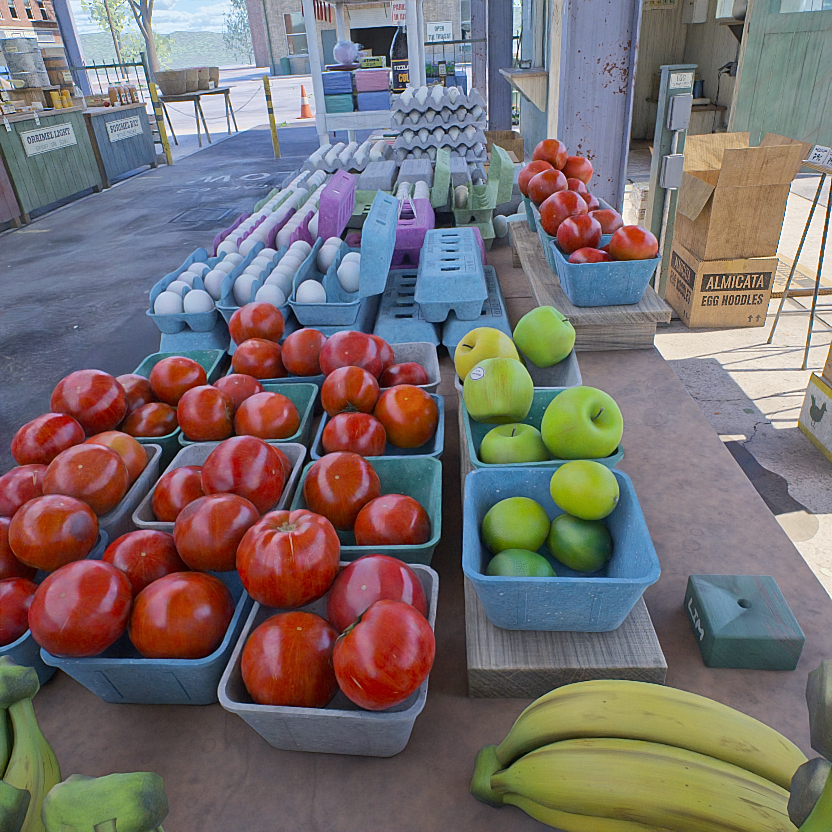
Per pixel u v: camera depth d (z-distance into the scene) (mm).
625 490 560
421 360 950
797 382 2446
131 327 3393
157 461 723
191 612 476
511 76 5742
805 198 4940
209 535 513
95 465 605
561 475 548
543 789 374
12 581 534
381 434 709
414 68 2352
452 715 501
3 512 623
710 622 516
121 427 814
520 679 498
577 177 1381
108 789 271
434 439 780
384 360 877
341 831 431
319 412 914
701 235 2795
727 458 774
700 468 760
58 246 5057
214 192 6697
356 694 407
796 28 5231
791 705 491
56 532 535
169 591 483
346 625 473
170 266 4365
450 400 942
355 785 458
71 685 547
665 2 7447
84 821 268
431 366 909
